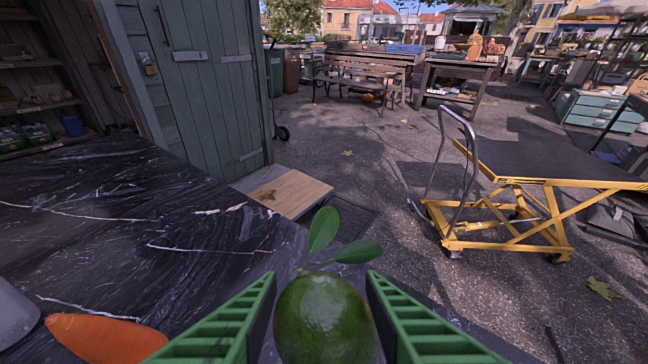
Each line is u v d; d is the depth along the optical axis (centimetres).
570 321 115.0
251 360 8.5
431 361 6.8
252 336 8.6
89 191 60.8
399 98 491.1
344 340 10.6
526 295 125.9
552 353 103.2
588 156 129.6
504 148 136.2
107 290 38.3
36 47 235.3
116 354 23.8
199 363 6.8
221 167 192.0
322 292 11.6
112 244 46.4
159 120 142.7
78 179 65.3
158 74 134.7
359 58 408.1
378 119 371.3
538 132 337.9
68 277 40.2
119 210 54.9
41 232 48.6
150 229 50.0
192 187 63.3
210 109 167.8
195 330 8.3
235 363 7.2
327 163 245.0
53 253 44.2
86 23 257.7
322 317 10.8
